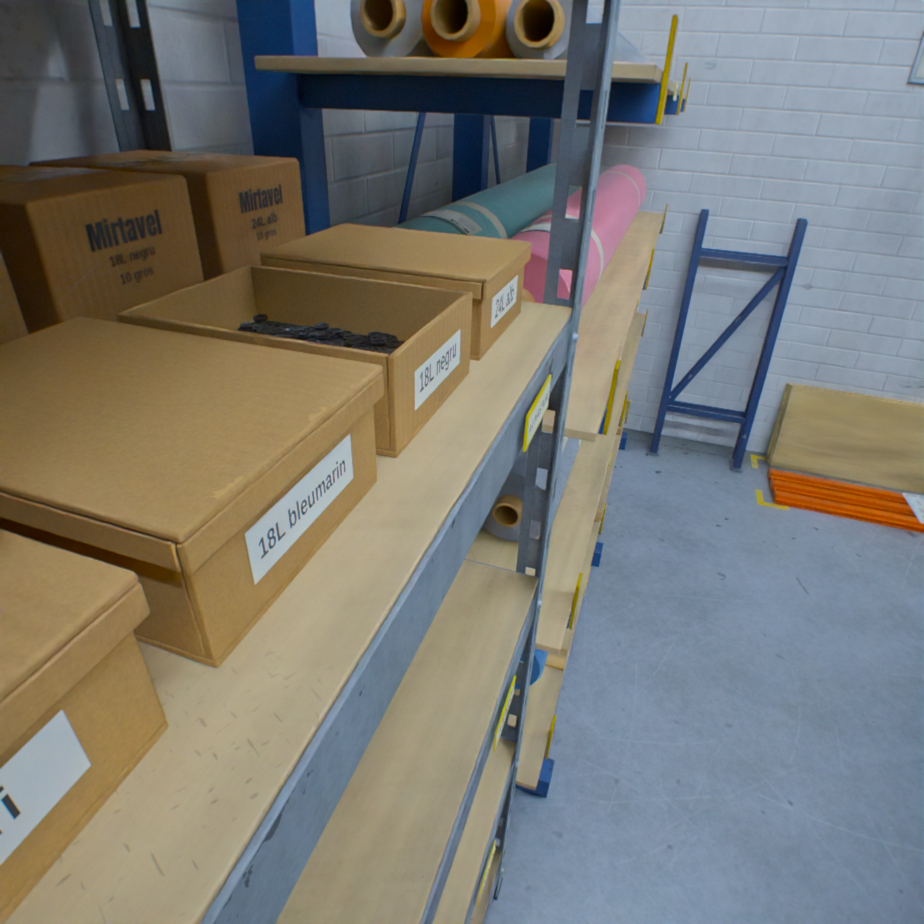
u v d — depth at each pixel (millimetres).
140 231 409
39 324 374
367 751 558
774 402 2594
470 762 553
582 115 687
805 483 2468
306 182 825
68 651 143
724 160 2222
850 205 2161
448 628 692
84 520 185
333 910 446
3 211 339
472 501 324
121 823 165
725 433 2732
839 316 2349
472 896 763
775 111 2099
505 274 469
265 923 176
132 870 155
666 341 2618
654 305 2561
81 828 162
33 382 257
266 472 210
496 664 650
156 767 179
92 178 416
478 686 625
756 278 2382
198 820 167
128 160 519
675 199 2339
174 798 172
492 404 398
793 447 2566
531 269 893
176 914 147
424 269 440
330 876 466
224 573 204
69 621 144
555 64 586
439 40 761
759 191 2234
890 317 2292
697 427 2762
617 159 2337
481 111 719
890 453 2454
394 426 326
